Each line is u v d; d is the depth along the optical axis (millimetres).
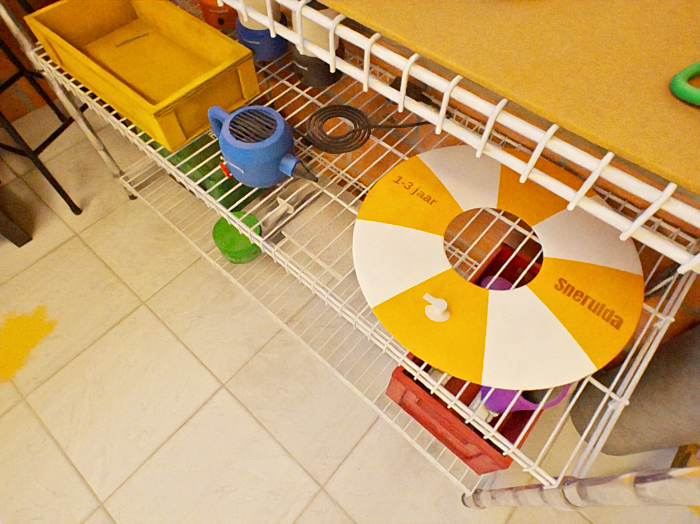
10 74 1337
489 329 548
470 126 796
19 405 963
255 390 979
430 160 696
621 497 371
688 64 209
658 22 226
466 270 1123
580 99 197
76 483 885
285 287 1112
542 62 210
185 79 791
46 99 1326
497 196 659
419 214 638
